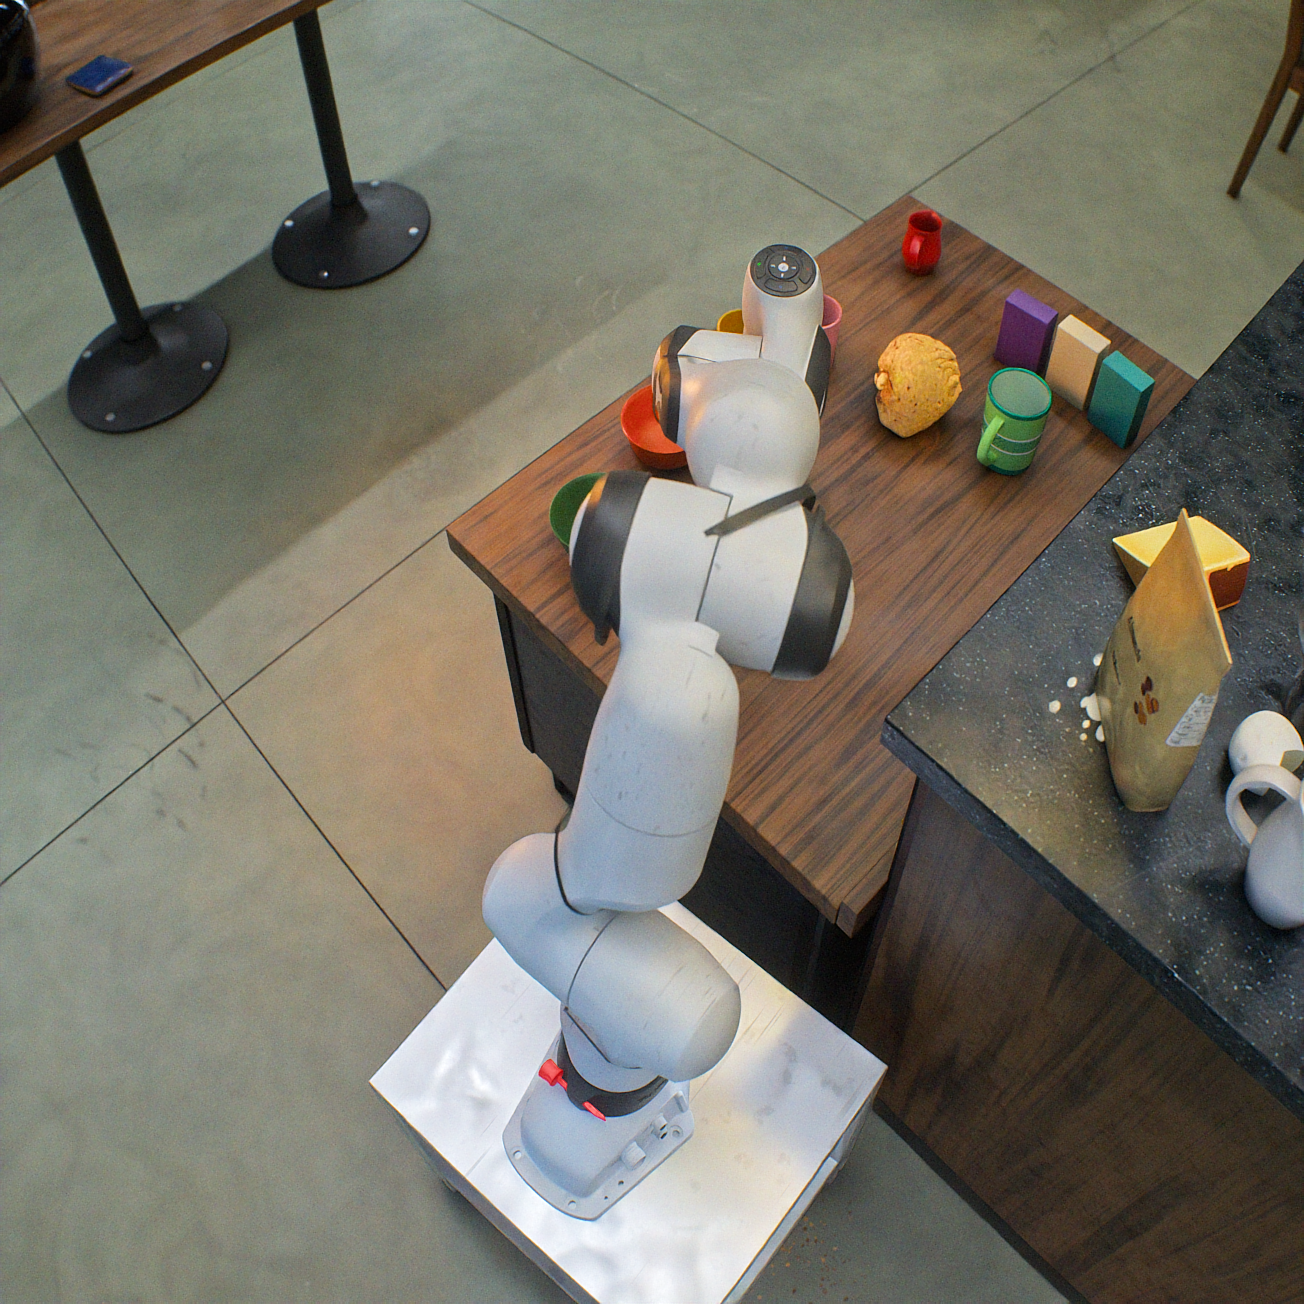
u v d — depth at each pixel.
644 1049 0.956
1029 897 1.014
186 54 1.987
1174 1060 0.962
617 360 2.563
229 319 2.711
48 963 1.834
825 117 3.085
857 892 1.256
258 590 2.253
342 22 3.527
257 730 2.078
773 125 3.066
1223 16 3.490
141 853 1.947
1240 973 0.845
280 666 2.153
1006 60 3.267
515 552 1.557
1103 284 2.678
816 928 1.400
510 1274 1.566
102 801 2.005
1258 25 3.467
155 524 2.360
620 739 0.847
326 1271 1.568
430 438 2.455
